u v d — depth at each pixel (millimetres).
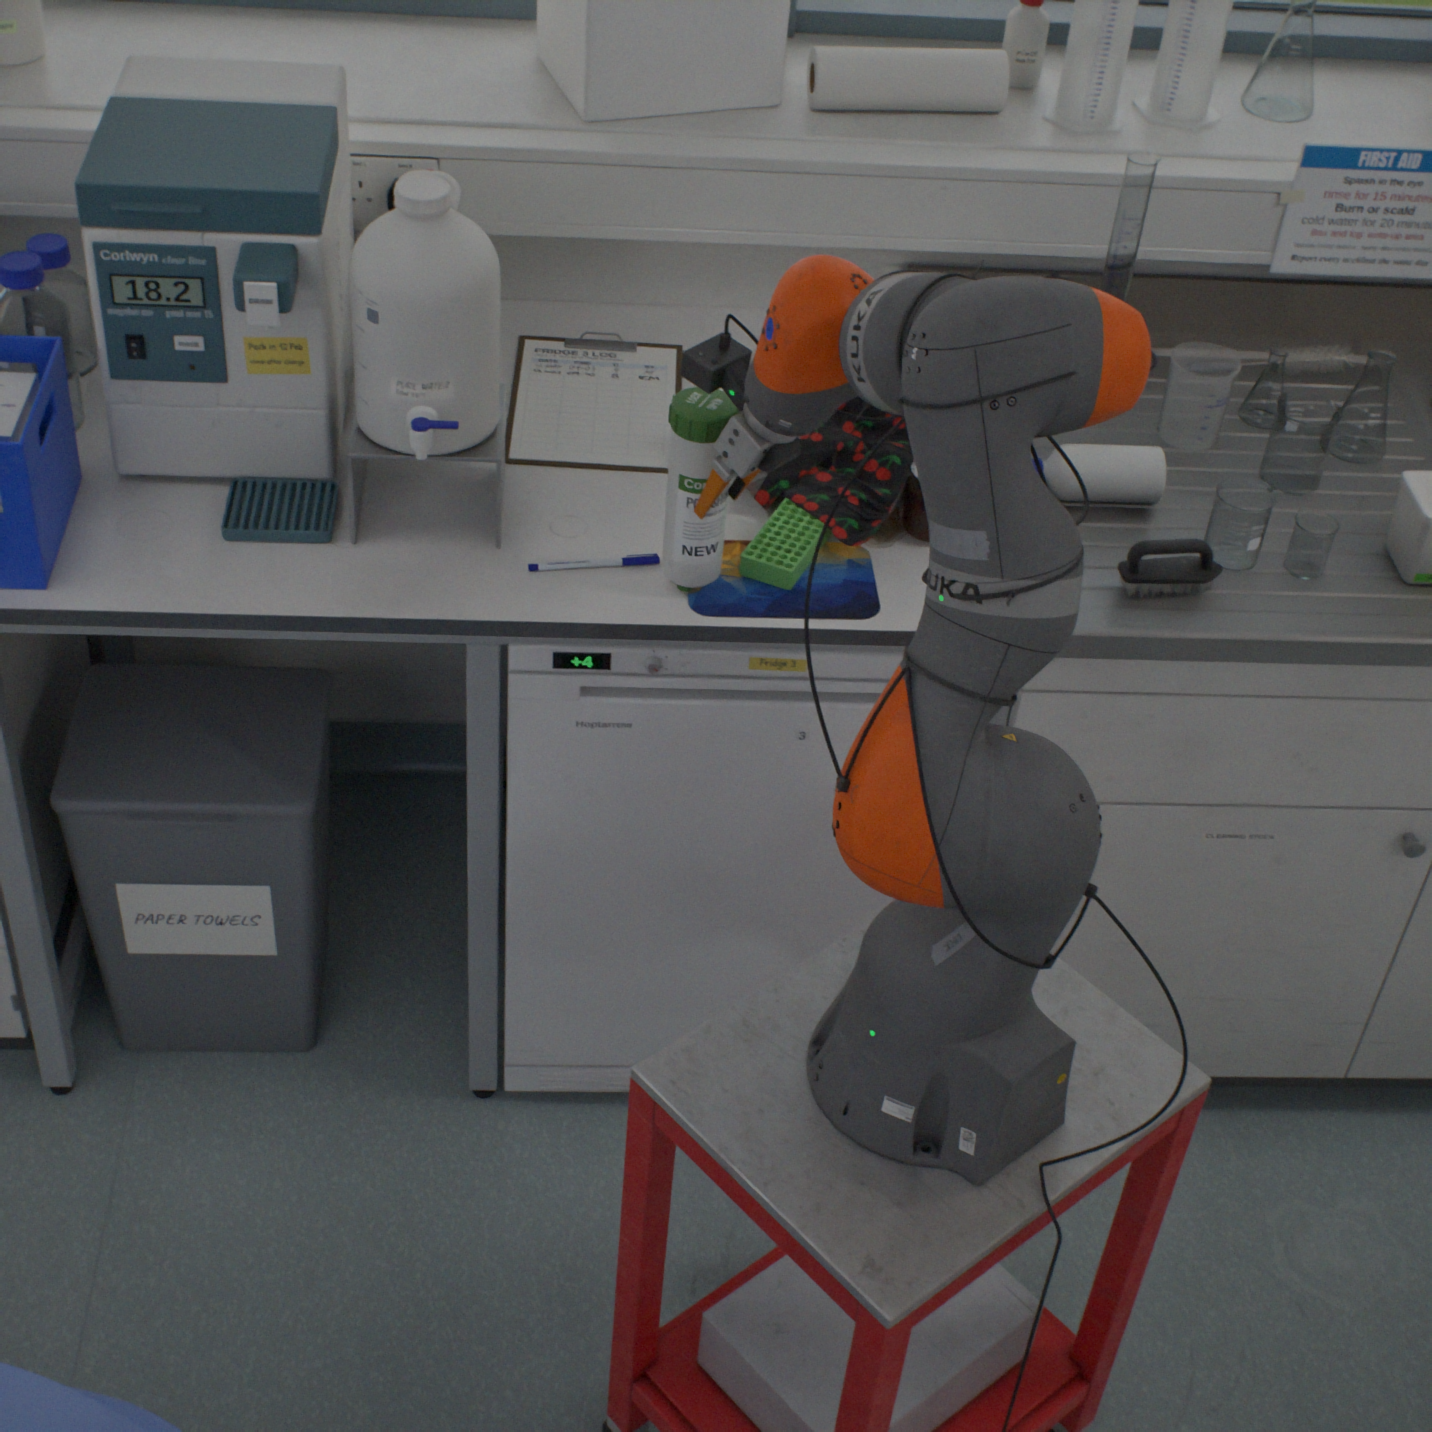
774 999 2215
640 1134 2175
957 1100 2021
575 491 2632
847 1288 1960
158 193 2335
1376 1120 3103
